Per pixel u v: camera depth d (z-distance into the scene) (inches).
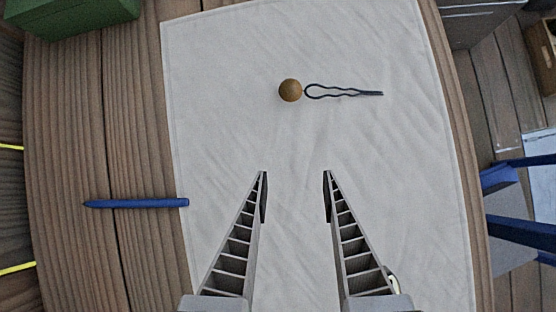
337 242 5.69
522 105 46.10
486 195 36.10
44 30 14.07
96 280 13.91
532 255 34.56
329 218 6.85
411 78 13.63
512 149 45.55
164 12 15.00
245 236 6.20
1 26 15.36
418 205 13.06
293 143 13.77
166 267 13.71
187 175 14.02
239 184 13.79
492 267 34.98
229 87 14.26
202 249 13.63
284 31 14.33
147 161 14.27
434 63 13.61
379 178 13.32
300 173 13.62
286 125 13.88
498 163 42.96
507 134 45.89
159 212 13.99
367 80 13.79
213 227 13.69
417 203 13.07
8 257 13.86
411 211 13.06
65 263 14.13
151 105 14.53
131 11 14.34
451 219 12.86
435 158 13.19
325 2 14.32
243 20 14.55
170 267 13.69
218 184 13.86
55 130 14.90
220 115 14.16
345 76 13.88
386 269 12.08
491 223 19.21
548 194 44.35
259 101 14.08
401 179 13.24
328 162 13.57
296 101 13.95
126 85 14.76
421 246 12.86
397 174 13.27
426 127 13.36
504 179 39.70
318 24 14.23
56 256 14.21
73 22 14.05
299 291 13.11
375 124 13.56
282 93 13.18
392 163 13.34
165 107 14.46
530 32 45.35
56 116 14.97
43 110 15.09
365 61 13.88
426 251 12.82
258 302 13.19
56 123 14.93
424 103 13.47
